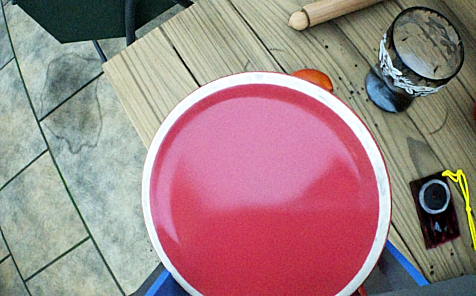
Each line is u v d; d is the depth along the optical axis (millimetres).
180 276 112
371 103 479
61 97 1486
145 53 518
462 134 459
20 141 1462
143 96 504
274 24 514
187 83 503
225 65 504
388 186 92
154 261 1316
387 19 502
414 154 460
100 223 1360
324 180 98
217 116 106
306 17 477
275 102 100
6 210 1403
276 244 104
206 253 111
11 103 1507
